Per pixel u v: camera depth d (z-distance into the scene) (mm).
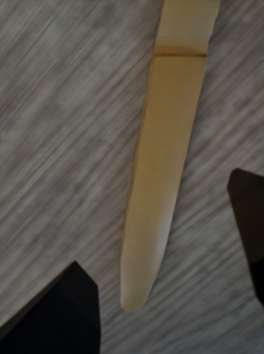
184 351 258
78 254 219
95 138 192
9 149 190
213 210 215
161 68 176
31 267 220
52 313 151
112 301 235
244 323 252
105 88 182
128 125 190
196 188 208
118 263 224
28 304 153
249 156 203
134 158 197
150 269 222
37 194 202
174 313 244
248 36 178
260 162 205
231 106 191
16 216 206
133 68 179
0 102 180
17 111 183
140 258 218
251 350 263
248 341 260
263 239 91
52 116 185
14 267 219
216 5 167
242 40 178
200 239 222
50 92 181
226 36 177
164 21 169
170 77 178
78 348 152
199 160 201
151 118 185
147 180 199
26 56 173
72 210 207
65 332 151
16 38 170
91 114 187
